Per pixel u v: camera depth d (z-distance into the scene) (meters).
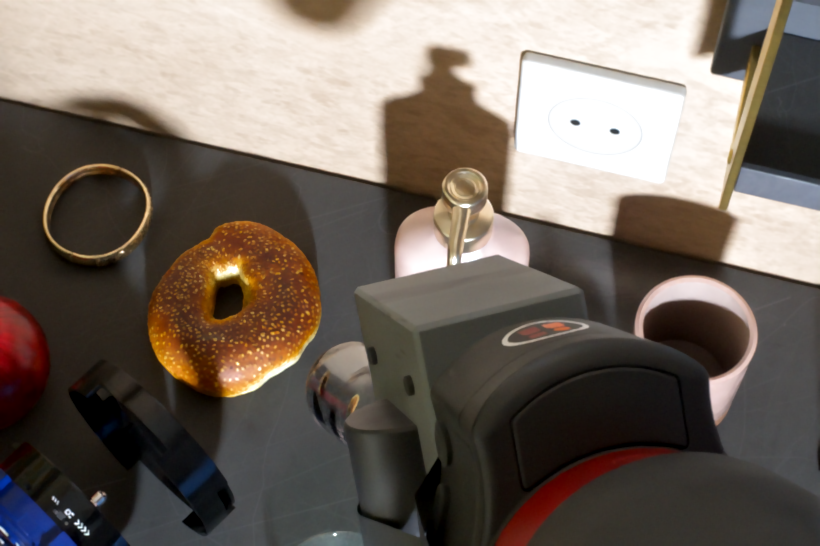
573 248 0.960
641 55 0.808
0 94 1.014
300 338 0.909
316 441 0.904
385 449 0.486
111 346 0.932
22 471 0.797
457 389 0.418
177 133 0.997
